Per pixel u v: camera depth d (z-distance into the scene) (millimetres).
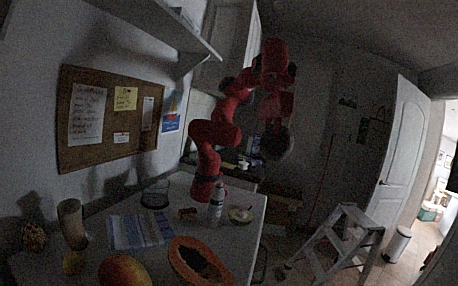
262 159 1649
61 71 374
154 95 849
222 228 655
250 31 1036
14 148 280
